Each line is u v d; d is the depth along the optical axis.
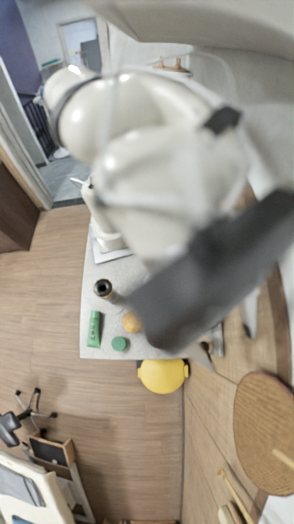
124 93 0.090
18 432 0.993
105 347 0.540
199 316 0.068
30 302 1.417
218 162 0.093
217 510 0.235
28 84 1.098
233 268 0.064
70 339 1.333
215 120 0.084
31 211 1.555
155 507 0.766
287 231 0.072
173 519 0.672
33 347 1.294
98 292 0.422
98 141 0.115
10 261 1.541
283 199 0.080
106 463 0.982
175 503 0.790
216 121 0.084
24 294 1.438
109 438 1.078
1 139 0.749
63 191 1.821
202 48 0.263
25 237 1.497
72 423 1.103
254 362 0.318
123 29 0.065
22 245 1.457
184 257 0.079
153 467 0.984
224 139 0.087
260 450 0.173
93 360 1.289
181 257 0.080
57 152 2.065
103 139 0.070
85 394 1.198
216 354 0.507
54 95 0.103
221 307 0.073
